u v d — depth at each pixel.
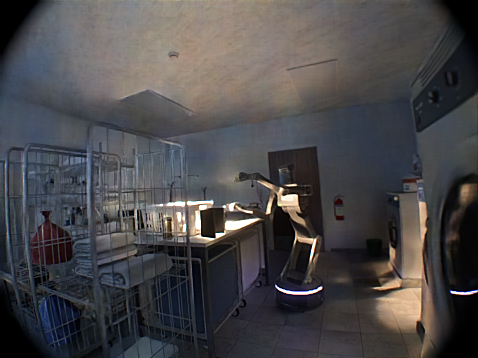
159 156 5.706
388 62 2.678
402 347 1.514
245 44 2.282
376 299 2.345
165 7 1.696
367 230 4.147
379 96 3.815
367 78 3.129
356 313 2.124
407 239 2.557
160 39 2.093
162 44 2.173
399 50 2.402
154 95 3.283
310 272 2.329
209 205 2.114
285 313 2.271
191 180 5.584
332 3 1.735
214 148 5.380
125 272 1.123
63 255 1.590
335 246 4.345
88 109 3.595
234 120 4.796
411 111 3.916
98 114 3.866
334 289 2.724
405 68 2.817
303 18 1.922
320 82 3.185
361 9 1.791
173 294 1.846
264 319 2.187
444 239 0.757
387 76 3.061
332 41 2.268
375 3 1.707
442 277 0.720
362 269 3.285
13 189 2.794
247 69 2.788
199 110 4.092
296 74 2.927
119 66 2.474
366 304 2.269
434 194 0.756
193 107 3.930
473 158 0.491
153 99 3.419
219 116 4.485
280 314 2.260
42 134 3.222
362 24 1.989
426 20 1.843
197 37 2.117
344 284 2.837
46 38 1.798
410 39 2.179
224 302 2.045
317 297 2.245
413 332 1.666
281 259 4.125
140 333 1.882
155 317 2.297
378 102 4.111
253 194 4.988
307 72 2.884
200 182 5.489
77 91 2.931
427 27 1.946
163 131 5.281
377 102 4.110
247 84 3.196
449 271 0.720
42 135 3.222
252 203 4.640
